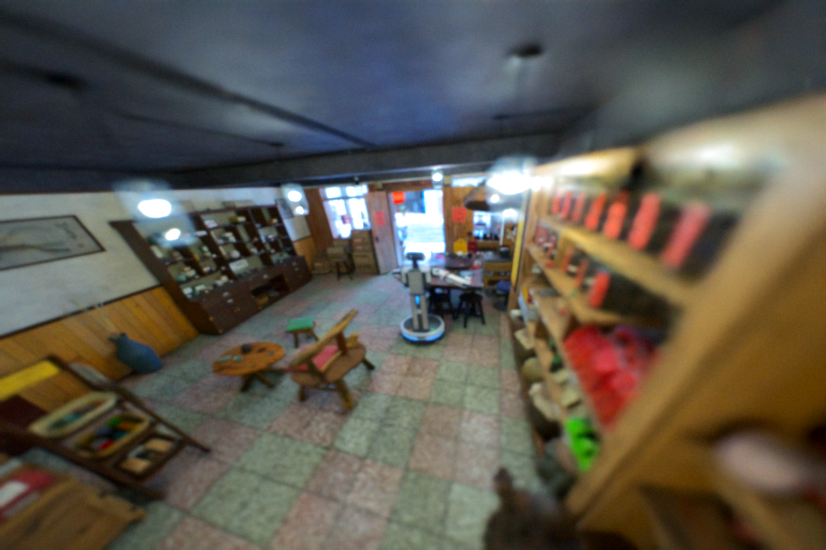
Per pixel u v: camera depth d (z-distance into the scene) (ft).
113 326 8.876
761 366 1.469
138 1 1.605
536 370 6.237
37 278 7.324
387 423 6.640
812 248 1.165
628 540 3.320
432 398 7.316
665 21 2.241
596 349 3.669
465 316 10.499
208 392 8.164
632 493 2.603
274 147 6.360
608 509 2.924
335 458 5.862
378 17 1.917
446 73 2.975
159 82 2.492
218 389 8.262
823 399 1.510
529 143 7.712
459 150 8.202
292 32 2.021
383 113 4.382
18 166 6.799
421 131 6.057
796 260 1.205
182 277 10.455
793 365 1.424
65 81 2.437
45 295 7.469
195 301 10.317
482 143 7.962
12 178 6.876
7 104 2.957
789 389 1.518
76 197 7.995
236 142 5.806
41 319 7.412
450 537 4.415
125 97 2.997
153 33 1.915
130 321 9.312
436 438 6.155
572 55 2.753
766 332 1.347
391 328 11.113
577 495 3.434
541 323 6.227
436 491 5.092
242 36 2.026
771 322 1.312
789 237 1.201
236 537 4.617
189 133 4.763
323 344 5.816
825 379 1.433
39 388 7.390
